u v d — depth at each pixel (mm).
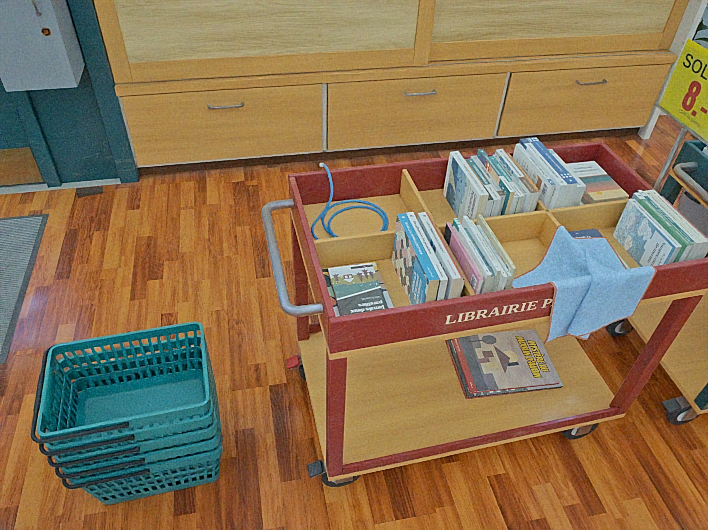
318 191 1549
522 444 1871
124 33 2433
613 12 2884
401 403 1755
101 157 2811
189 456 1562
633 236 1437
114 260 2458
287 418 1915
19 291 2298
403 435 1674
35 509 1661
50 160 2734
